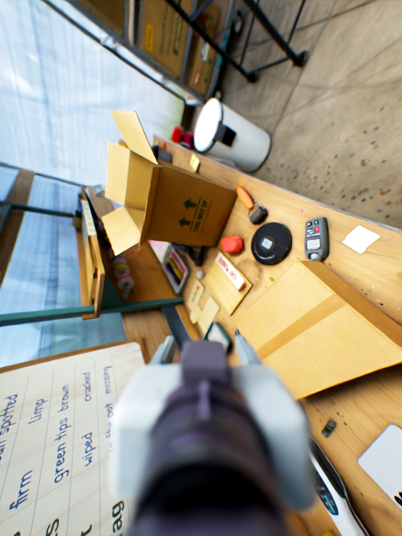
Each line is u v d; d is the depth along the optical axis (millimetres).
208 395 106
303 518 630
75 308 900
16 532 496
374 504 498
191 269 1128
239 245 759
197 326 1078
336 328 432
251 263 755
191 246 1124
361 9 1285
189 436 86
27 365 729
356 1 1309
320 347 459
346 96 1297
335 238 526
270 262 657
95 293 909
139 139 632
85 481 566
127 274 1157
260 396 118
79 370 760
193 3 1755
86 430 638
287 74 1615
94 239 993
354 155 1243
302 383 495
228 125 1443
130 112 556
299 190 1496
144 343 951
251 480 81
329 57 1389
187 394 108
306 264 496
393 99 1137
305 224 566
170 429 96
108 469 592
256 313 606
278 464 106
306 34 1520
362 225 484
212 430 88
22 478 545
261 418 107
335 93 1344
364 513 514
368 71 1227
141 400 119
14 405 640
